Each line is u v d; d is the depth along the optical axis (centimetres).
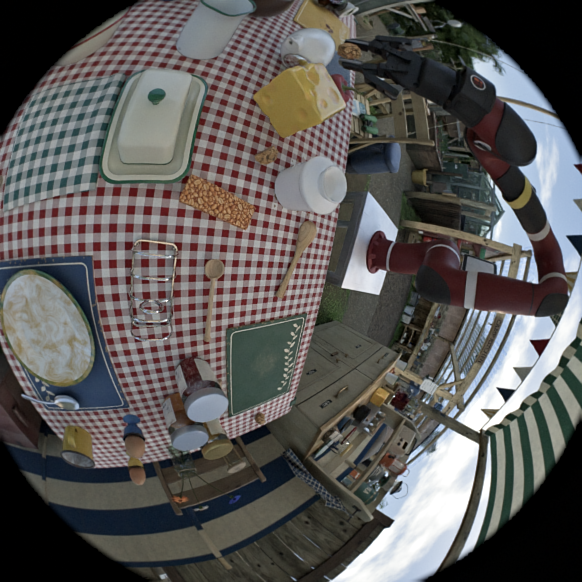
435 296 42.2
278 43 15.8
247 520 41.8
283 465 79.6
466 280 33.5
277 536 38.6
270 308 39.3
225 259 29.5
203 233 25.8
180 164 19.2
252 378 42.2
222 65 14.6
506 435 38.2
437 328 417.9
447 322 399.2
